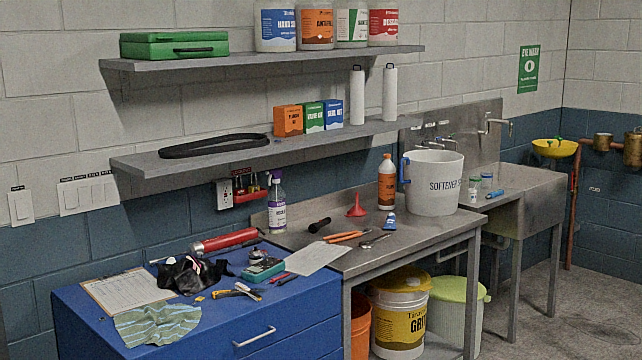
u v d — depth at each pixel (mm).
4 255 1956
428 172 2688
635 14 3840
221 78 2380
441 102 3360
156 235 2311
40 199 2000
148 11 2133
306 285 2063
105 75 2070
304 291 2027
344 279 2181
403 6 3014
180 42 1964
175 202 2341
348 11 2505
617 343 3390
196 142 2258
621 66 3958
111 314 1871
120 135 2144
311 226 2551
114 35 2067
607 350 3320
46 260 2049
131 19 2097
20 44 1877
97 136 2089
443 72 3324
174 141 2292
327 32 2417
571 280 4197
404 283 2833
